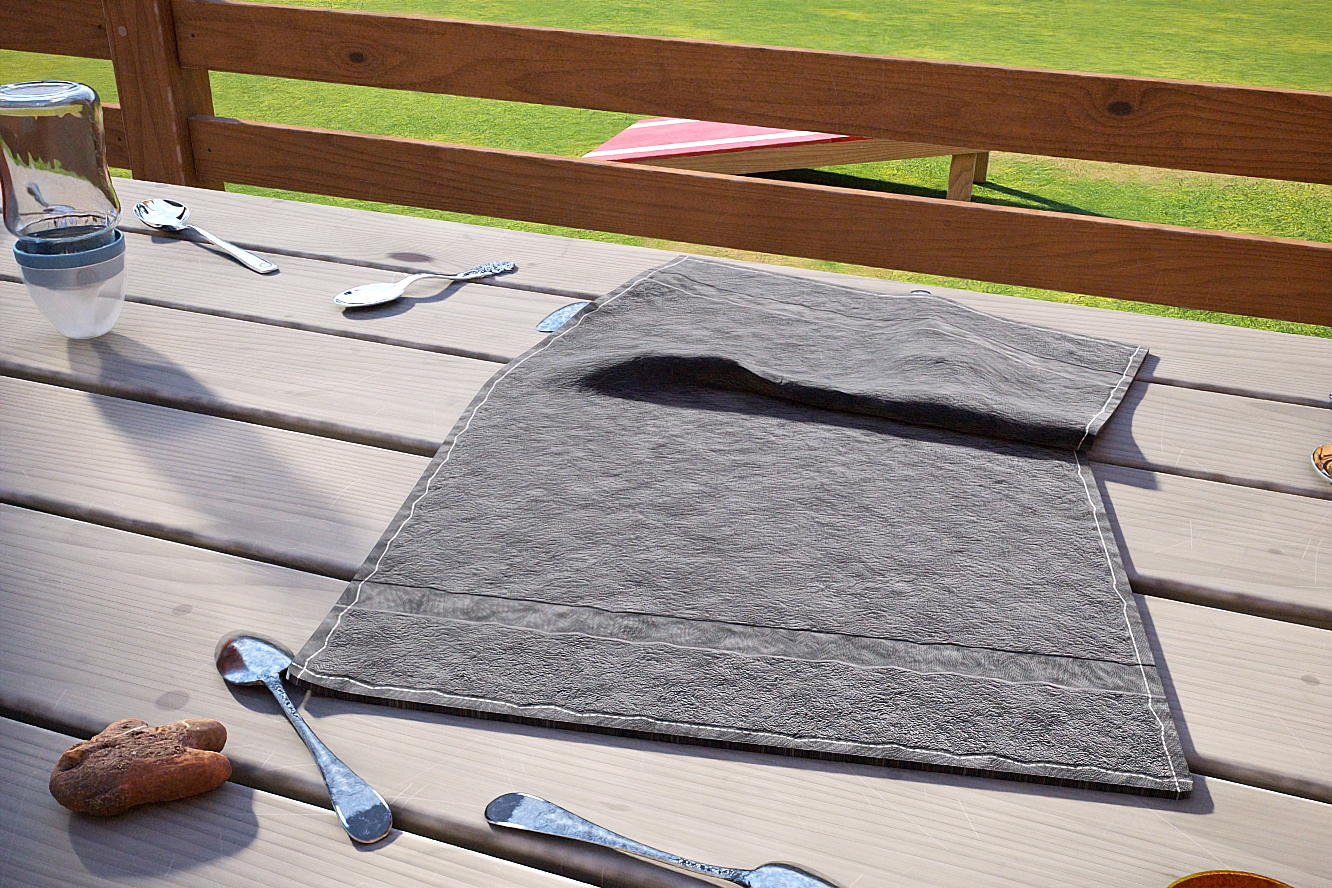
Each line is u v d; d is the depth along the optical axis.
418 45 1.577
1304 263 1.352
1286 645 0.540
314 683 0.492
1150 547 0.608
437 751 0.468
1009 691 0.501
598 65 1.512
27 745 0.466
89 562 0.575
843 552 0.590
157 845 0.424
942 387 0.719
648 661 0.513
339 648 0.515
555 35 1.513
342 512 0.620
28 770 0.454
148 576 0.566
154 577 0.566
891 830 0.438
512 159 1.603
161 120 1.720
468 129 4.371
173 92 1.704
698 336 0.821
